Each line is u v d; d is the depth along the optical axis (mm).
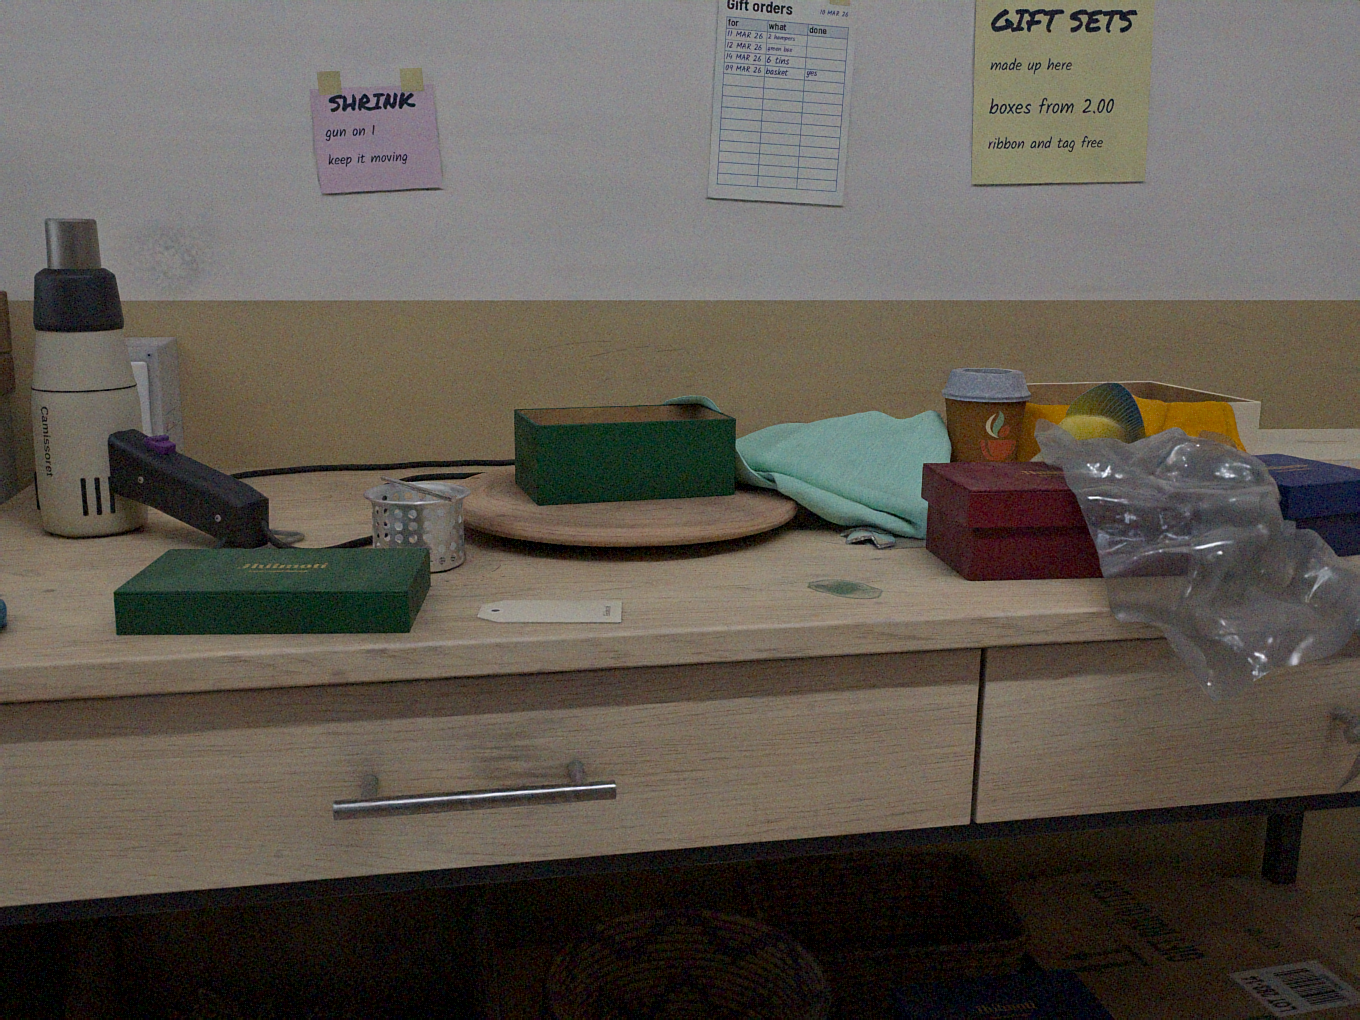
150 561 957
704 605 861
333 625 791
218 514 979
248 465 1337
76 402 997
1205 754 920
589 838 839
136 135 1252
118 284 1276
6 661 736
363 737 795
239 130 1269
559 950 1191
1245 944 1430
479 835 823
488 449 1383
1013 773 892
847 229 1411
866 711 859
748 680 838
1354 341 1564
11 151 1233
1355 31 1480
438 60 1292
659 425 1048
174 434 1265
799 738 854
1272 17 1457
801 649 827
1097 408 1109
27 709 751
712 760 844
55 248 992
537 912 1509
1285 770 936
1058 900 1519
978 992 1162
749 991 1234
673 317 1393
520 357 1370
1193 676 904
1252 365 1544
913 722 868
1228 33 1450
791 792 861
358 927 1264
